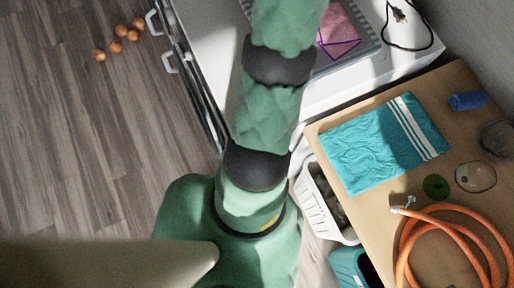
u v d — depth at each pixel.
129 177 1.821
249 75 0.454
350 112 0.987
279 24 0.381
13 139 1.883
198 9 1.009
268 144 0.493
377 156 0.923
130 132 1.905
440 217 0.891
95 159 1.851
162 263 0.187
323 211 1.356
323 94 0.922
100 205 1.770
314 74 0.852
